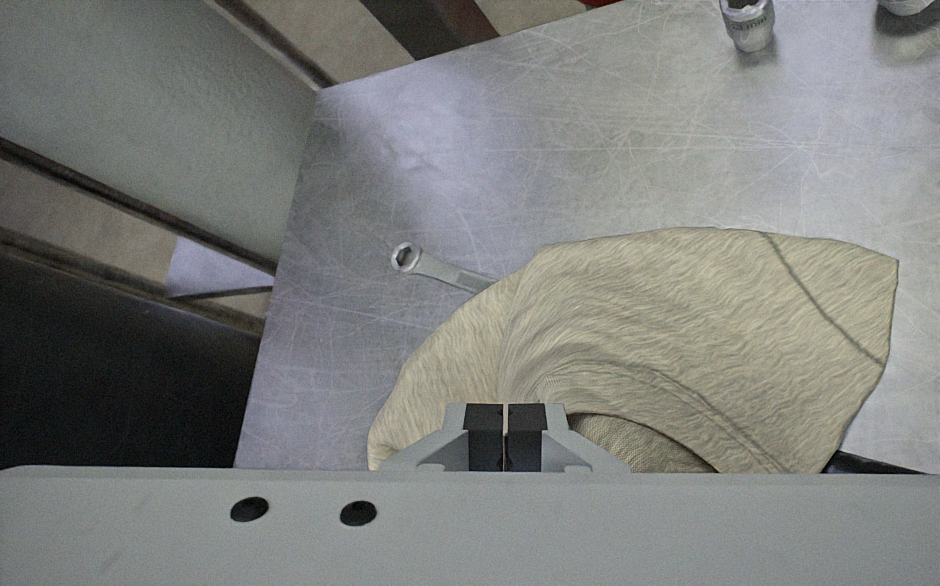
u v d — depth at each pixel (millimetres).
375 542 94
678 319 219
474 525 98
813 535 95
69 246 2337
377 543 93
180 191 467
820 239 225
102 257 2196
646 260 242
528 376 195
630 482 109
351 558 90
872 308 211
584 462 131
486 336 259
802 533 96
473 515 100
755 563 90
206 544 93
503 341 244
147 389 457
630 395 180
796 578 87
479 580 86
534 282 246
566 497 105
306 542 94
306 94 530
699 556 91
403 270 316
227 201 489
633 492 106
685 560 90
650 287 232
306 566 89
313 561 90
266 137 481
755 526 97
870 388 208
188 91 425
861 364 211
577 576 87
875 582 86
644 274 237
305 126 513
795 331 220
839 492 106
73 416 402
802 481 110
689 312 224
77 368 418
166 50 408
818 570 88
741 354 215
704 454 177
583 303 219
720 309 226
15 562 89
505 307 263
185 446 465
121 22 383
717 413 192
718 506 102
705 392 196
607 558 91
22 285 431
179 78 418
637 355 196
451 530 96
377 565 89
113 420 424
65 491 105
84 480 109
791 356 216
